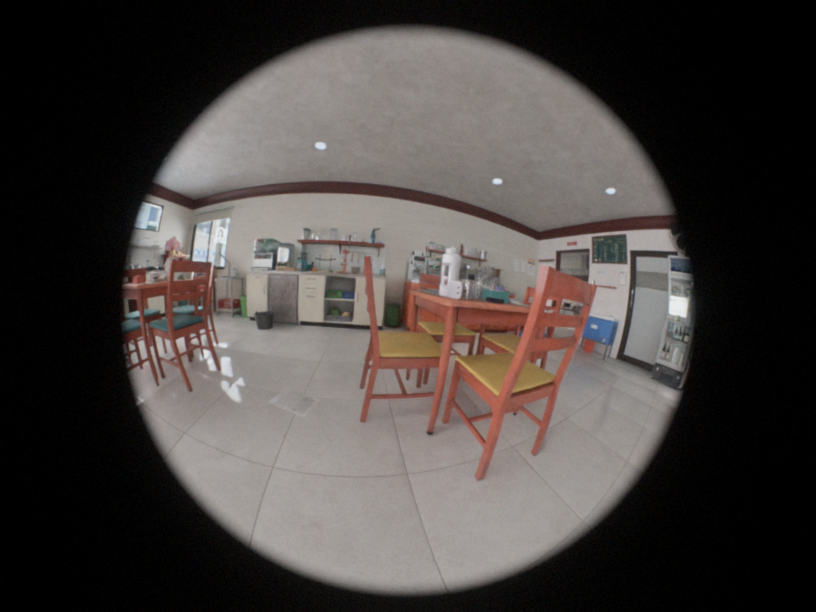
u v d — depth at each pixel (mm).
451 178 2522
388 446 769
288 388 1083
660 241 937
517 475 540
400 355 903
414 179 2710
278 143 1416
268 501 305
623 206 1328
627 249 1675
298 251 2934
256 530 162
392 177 2685
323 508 368
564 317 490
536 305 461
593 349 2458
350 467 600
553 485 418
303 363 1505
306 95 788
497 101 835
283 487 396
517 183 2178
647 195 738
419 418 1020
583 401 1021
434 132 1488
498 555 184
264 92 542
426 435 871
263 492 332
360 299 2785
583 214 2223
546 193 2143
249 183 2199
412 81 775
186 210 1790
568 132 819
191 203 1859
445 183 2722
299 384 1170
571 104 476
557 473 476
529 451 675
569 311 4788
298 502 357
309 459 584
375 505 431
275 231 2750
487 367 791
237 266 2649
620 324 1907
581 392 1163
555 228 3341
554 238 3483
